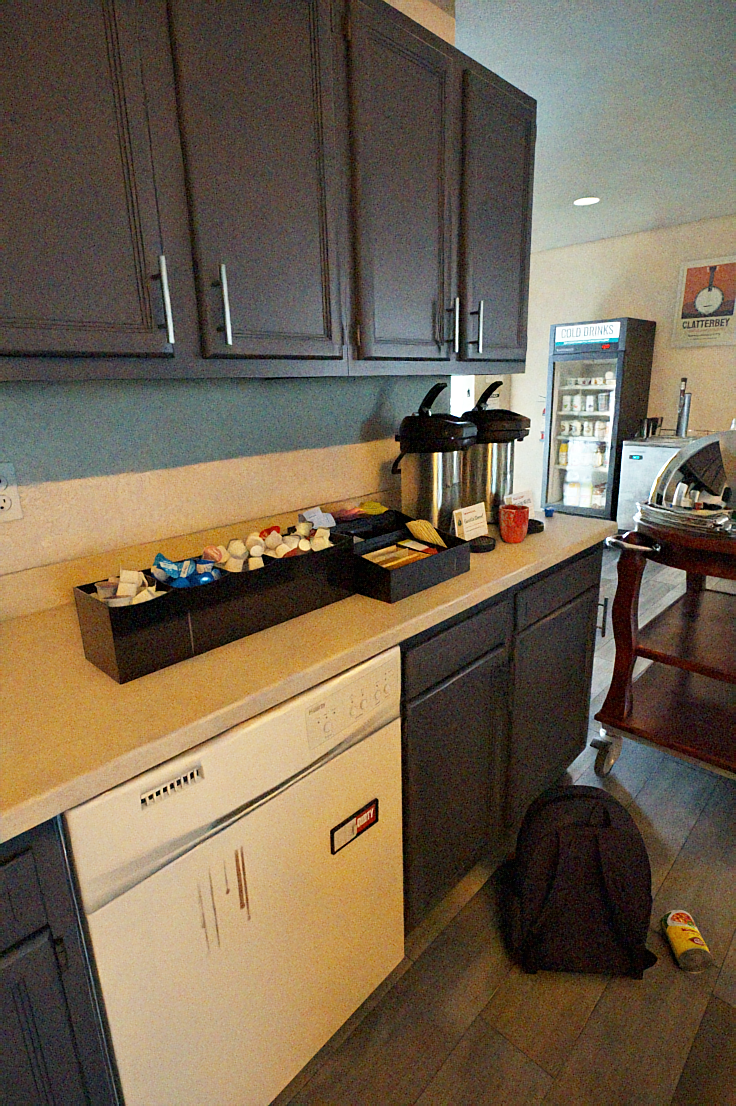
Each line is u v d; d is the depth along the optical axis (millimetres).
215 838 841
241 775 832
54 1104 744
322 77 1124
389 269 1354
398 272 1377
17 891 664
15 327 827
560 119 2537
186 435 1396
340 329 1264
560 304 5104
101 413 1245
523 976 1357
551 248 5039
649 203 3811
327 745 953
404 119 1309
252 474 1552
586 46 1984
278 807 924
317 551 1137
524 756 1635
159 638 920
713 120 2593
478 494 1783
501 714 1467
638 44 1982
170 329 954
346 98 1198
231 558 1039
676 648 1880
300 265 1172
